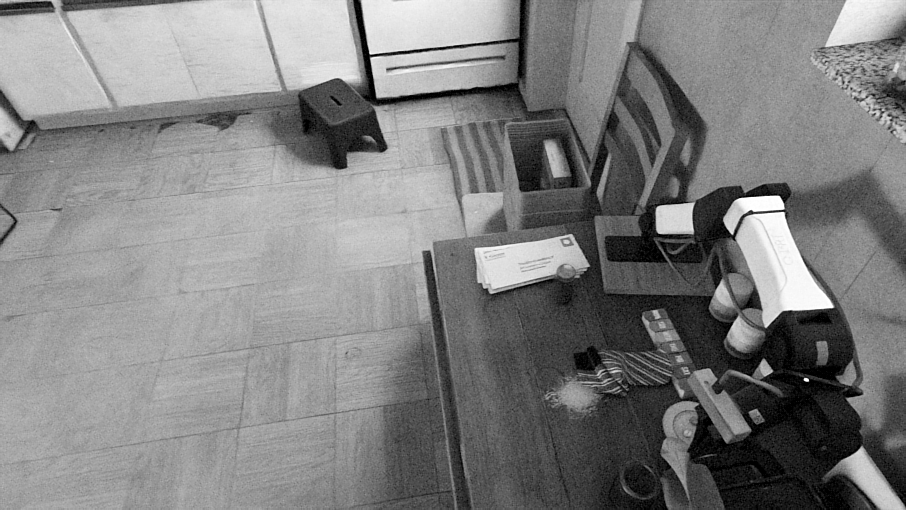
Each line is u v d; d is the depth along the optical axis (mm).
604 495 937
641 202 1435
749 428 699
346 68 2925
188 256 2387
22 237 2505
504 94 3115
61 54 2695
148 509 1700
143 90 2869
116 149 2913
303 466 1763
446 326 1175
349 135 2661
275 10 2674
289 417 1876
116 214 2582
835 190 922
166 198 2643
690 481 841
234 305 2201
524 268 1257
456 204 2536
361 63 2937
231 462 1783
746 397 771
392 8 2698
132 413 1912
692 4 1277
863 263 886
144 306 2217
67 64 2732
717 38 1196
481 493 947
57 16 2576
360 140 2887
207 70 2837
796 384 714
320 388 1942
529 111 2996
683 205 1029
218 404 1919
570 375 1087
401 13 2720
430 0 2695
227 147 2890
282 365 2011
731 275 1120
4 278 2347
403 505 1672
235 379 1981
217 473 1762
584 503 930
